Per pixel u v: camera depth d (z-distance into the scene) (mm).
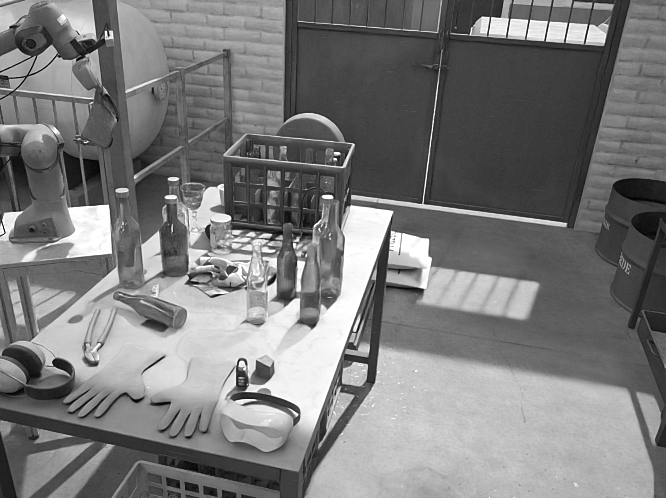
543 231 4417
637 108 4019
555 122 4217
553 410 2708
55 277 3519
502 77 4170
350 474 2330
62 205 2230
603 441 2551
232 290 1856
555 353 3090
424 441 2502
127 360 1527
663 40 3820
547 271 3872
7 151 2100
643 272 3362
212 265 1878
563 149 4282
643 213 3626
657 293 3330
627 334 3276
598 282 3775
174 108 4767
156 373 1496
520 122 4269
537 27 6497
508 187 4485
